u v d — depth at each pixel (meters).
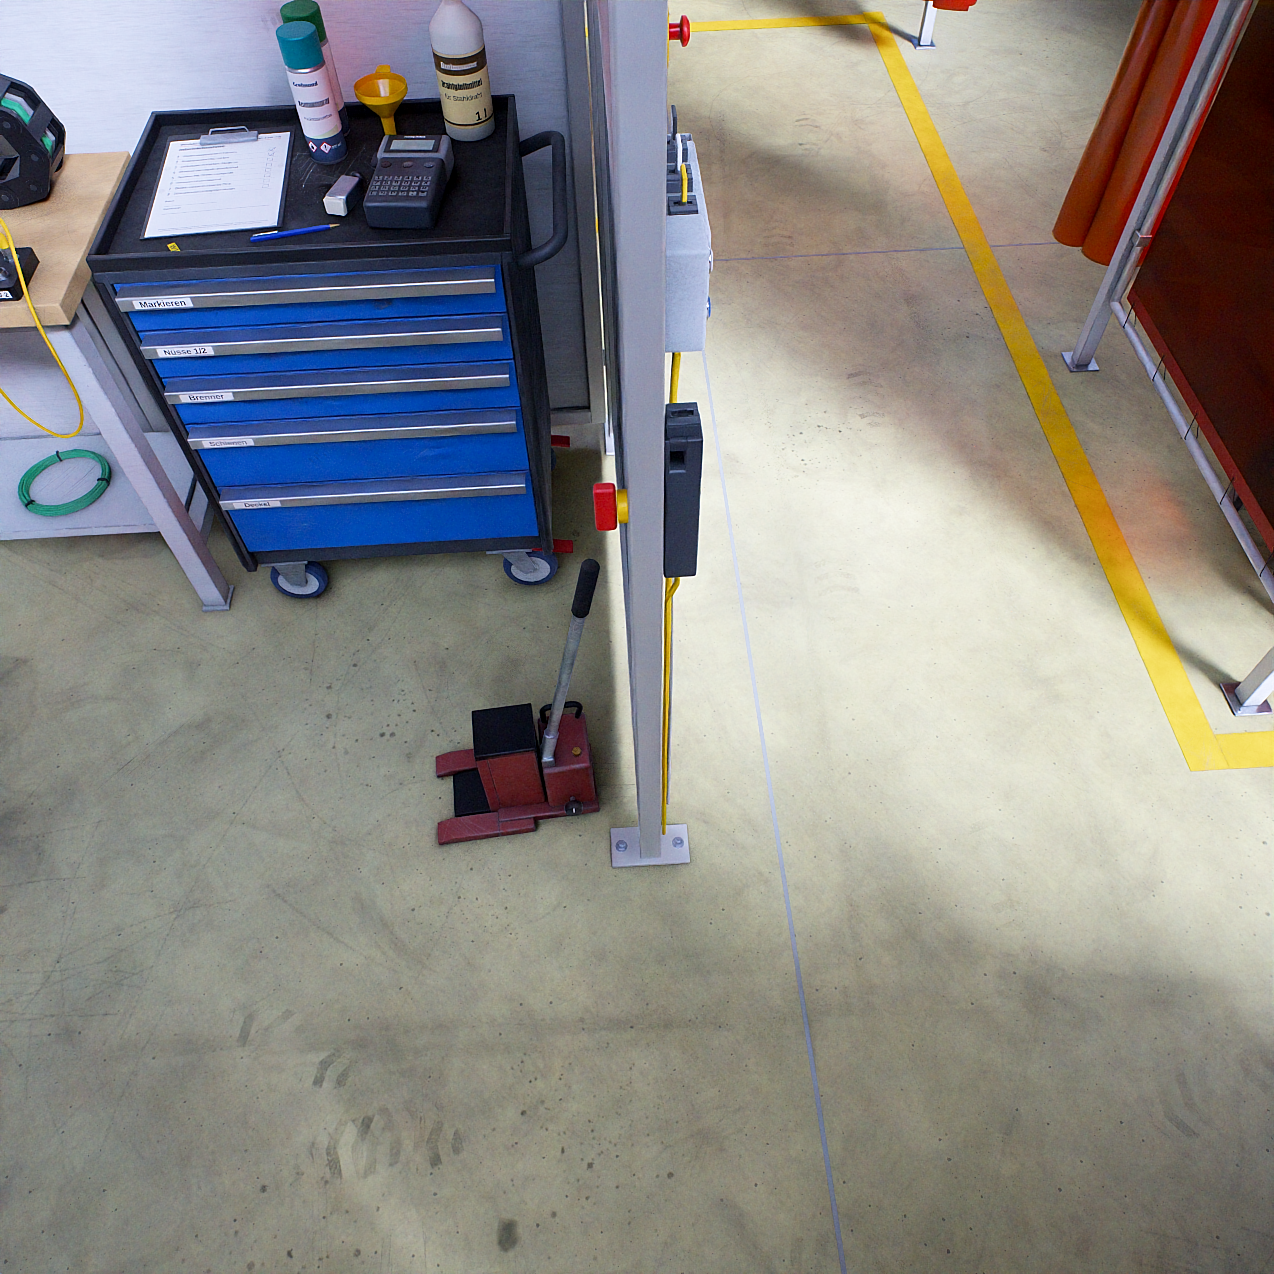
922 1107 1.660
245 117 1.821
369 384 1.730
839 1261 1.535
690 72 3.772
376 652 2.225
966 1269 1.526
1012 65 3.755
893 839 1.940
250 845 1.959
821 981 1.784
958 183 3.289
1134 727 2.076
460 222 1.623
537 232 2.137
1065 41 3.859
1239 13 1.995
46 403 2.430
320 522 2.051
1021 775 2.016
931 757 2.044
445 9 1.620
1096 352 2.777
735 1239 1.555
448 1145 1.641
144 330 1.663
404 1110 1.673
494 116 1.821
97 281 1.576
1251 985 1.765
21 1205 1.602
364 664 2.207
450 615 2.282
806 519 2.433
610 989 1.783
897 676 2.161
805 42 3.896
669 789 1.877
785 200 3.251
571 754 1.871
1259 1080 1.674
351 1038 1.742
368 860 1.936
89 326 2.241
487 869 1.920
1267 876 1.882
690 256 1.043
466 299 1.643
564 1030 1.743
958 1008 1.752
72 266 1.654
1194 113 2.156
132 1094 1.696
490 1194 1.598
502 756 1.804
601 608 2.286
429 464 1.937
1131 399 2.662
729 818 1.973
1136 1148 1.618
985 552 2.361
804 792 2.003
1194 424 2.602
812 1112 1.659
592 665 2.194
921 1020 1.742
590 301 2.263
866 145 3.441
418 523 2.070
